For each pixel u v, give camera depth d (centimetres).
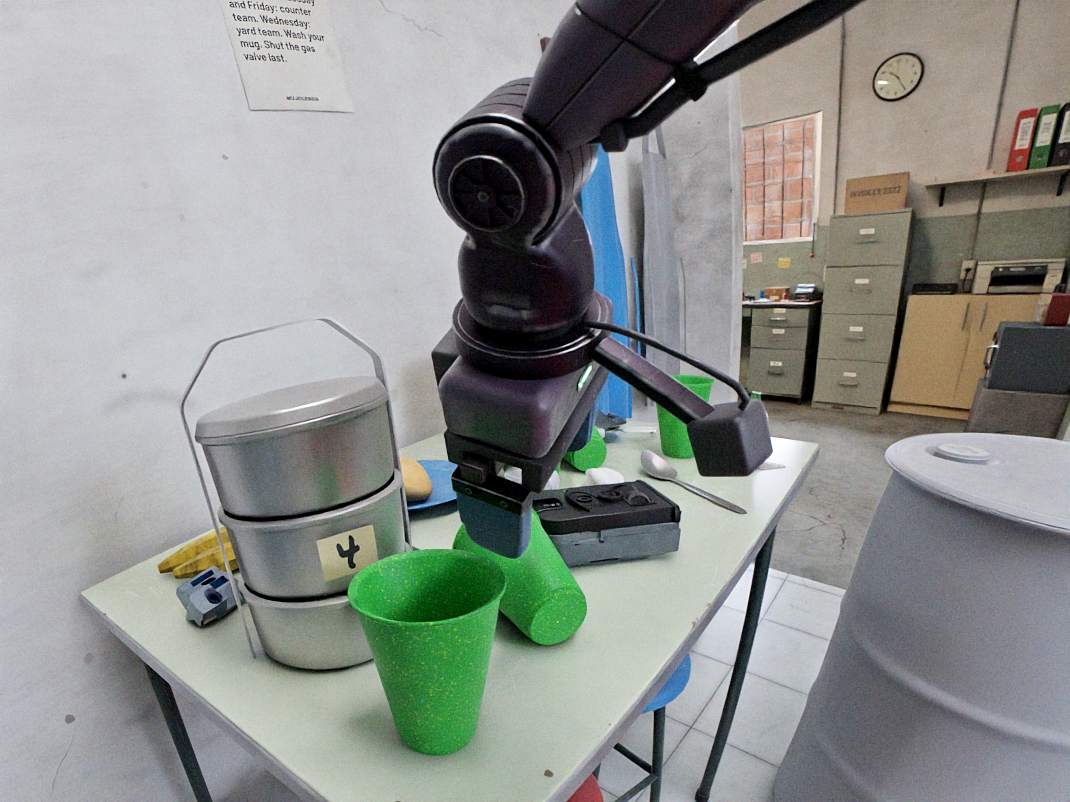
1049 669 33.4
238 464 34.3
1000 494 36.1
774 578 144.0
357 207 72.9
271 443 32.3
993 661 38.6
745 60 7.4
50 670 76.6
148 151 56.0
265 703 40.6
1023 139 124.7
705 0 6.8
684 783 99.5
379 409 33.4
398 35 62.9
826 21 5.8
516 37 72.5
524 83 12.5
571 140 11.7
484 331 20.4
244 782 104.1
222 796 102.5
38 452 65.2
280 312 74.1
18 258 54.6
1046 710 34.6
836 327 238.1
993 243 165.4
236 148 60.8
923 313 199.2
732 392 133.3
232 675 44.9
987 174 145.8
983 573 38.1
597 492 45.2
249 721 39.4
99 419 67.5
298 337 77.1
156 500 75.8
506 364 19.7
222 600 52.5
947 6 125.5
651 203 102.2
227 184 62.5
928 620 45.7
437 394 95.0
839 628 65.2
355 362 83.7
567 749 28.9
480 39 69.5
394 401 90.6
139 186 57.5
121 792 90.4
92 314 61.7
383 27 61.3
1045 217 139.8
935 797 48.3
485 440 22.9
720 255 112.5
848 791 62.0
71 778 84.5
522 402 19.8
